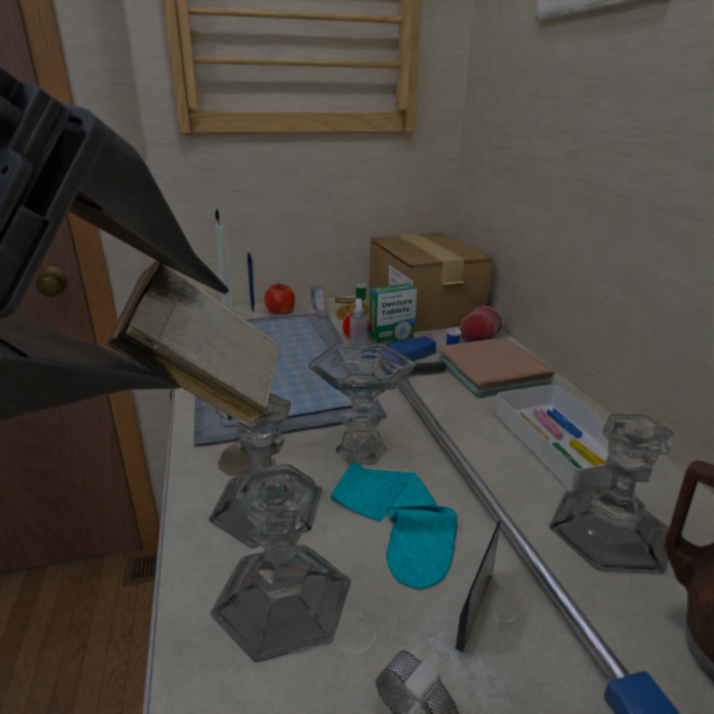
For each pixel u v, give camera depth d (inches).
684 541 19.67
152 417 62.22
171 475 27.94
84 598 63.15
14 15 43.84
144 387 7.88
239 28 41.58
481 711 17.37
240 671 18.49
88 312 55.40
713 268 25.85
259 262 49.77
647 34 28.16
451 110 48.37
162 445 64.10
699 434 27.64
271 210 48.05
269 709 17.35
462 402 34.93
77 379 6.79
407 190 50.47
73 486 63.39
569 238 36.14
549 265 38.64
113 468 63.73
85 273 53.15
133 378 7.62
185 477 27.81
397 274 44.94
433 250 46.02
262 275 50.37
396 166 49.24
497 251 45.59
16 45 44.69
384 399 35.17
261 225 48.38
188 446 30.25
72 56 45.97
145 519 67.30
